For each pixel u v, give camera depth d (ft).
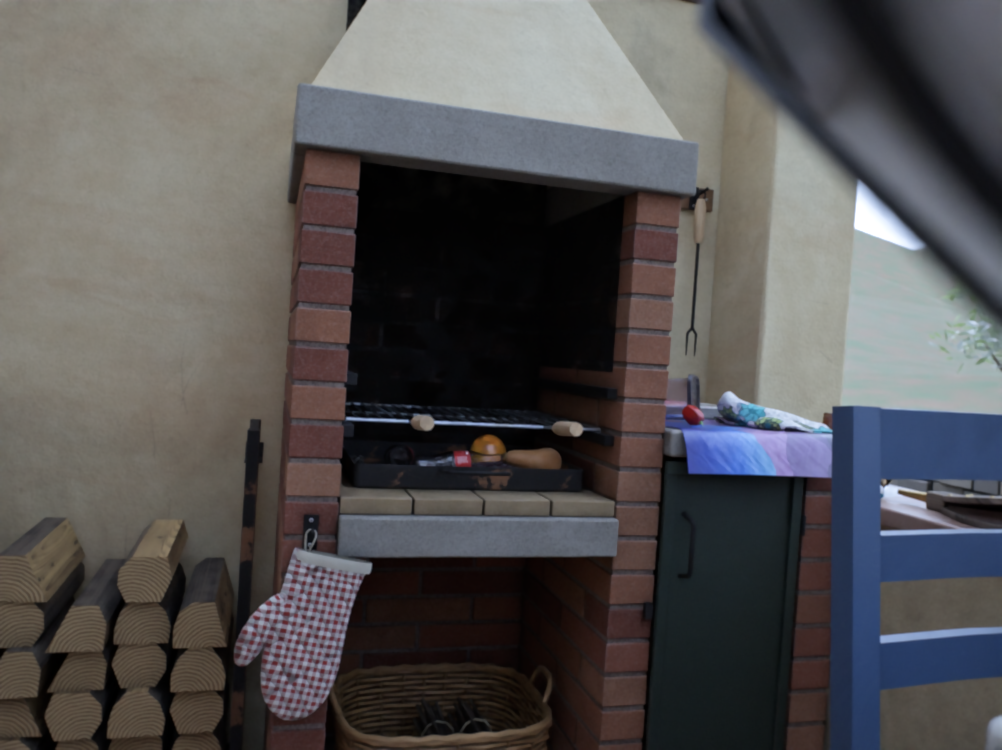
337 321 4.510
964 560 2.973
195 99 6.042
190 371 6.108
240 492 6.239
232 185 6.136
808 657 5.440
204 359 6.131
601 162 4.822
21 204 5.761
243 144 6.146
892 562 2.842
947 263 0.325
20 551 4.878
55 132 5.801
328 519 4.539
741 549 5.240
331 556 4.472
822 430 5.454
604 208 5.441
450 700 6.176
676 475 5.066
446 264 6.361
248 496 5.296
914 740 4.807
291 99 6.226
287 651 4.366
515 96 4.826
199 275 6.098
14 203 5.749
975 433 3.031
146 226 5.986
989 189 0.229
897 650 2.814
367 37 4.735
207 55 6.053
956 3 0.204
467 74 4.809
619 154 4.850
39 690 4.841
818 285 6.598
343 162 4.484
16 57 5.716
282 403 6.297
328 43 6.284
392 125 4.483
